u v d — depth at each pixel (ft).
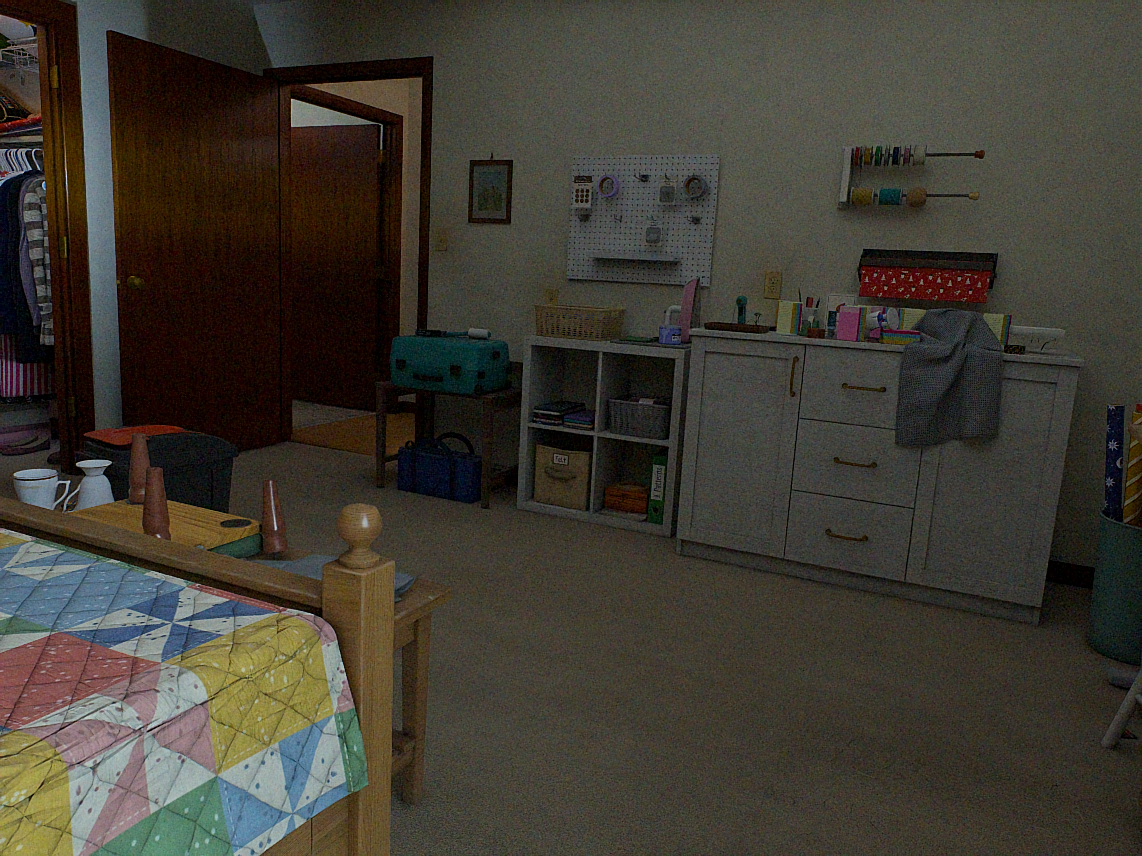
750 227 11.883
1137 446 8.121
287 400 16.581
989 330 9.300
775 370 10.145
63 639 3.357
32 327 13.614
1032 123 10.233
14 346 14.211
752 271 11.956
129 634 3.430
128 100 12.652
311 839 3.624
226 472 9.406
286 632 3.502
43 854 2.537
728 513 10.652
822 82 11.209
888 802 5.941
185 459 8.907
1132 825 5.830
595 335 11.978
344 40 14.458
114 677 3.061
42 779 2.530
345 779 3.657
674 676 7.657
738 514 10.596
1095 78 9.896
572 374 13.425
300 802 3.461
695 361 10.541
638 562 10.677
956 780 6.256
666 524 11.759
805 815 5.744
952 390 9.299
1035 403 8.984
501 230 13.630
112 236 13.350
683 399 11.508
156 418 13.785
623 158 12.487
